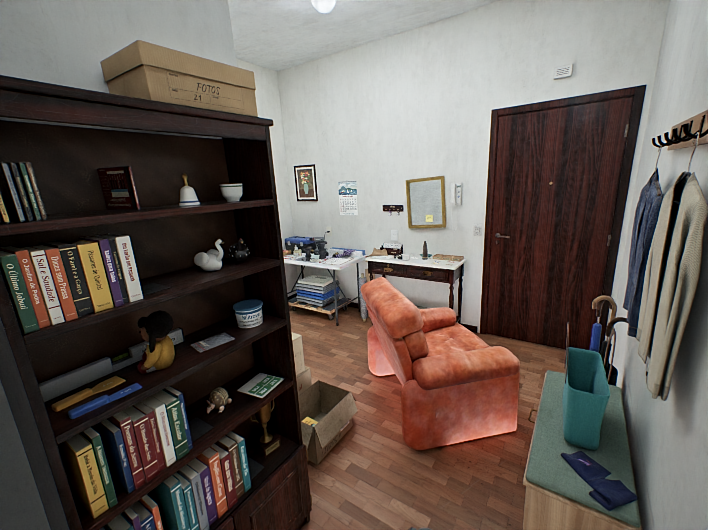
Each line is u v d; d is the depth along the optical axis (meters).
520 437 2.165
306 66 3.979
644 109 2.488
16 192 0.750
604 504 1.233
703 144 1.092
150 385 1.000
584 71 2.618
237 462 1.309
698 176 1.118
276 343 1.495
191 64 0.980
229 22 1.377
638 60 2.449
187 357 1.150
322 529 1.664
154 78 0.911
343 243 4.300
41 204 0.769
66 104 0.771
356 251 4.054
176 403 1.069
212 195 1.354
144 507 1.079
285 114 4.323
